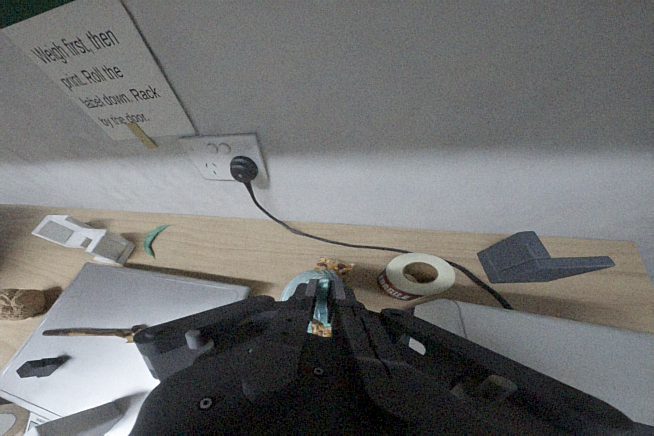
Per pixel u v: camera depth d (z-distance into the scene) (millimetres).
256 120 223
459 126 190
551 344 127
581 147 187
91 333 285
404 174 252
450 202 281
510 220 291
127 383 261
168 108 226
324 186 299
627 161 191
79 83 219
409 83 167
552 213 265
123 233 476
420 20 135
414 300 290
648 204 227
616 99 153
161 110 230
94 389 265
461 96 169
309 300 95
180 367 59
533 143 192
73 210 554
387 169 250
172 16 157
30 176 444
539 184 230
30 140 329
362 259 339
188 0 147
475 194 260
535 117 173
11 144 349
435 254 320
